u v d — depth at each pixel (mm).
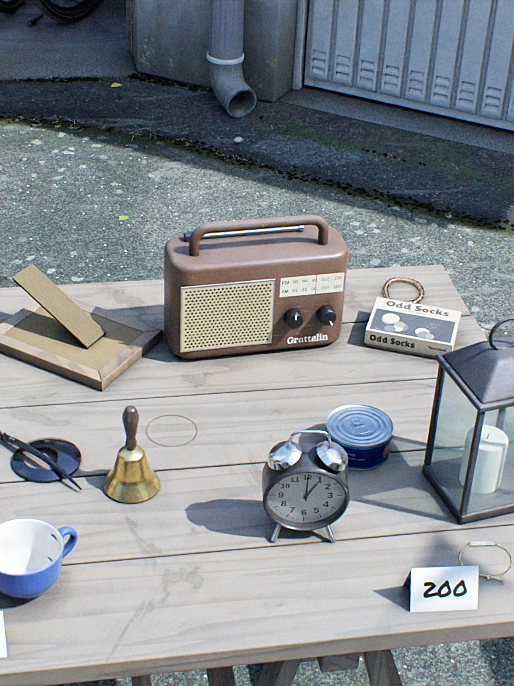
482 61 4102
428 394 1706
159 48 4409
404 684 2237
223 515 1488
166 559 1422
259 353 1770
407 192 3833
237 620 1350
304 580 1404
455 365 1446
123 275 3346
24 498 1497
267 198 3745
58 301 1751
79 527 1460
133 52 4590
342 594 1389
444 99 4224
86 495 1506
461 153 4068
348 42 4268
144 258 3424
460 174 3941
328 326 1764
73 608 1354
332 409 1669
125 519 1474
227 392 1693
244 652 1322
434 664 2278
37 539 1386
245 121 4199
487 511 1495
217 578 1401
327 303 1741
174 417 1639
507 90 4126
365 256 3487
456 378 1433
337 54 4308
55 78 4427
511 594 1401
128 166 3878
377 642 1350
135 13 4407
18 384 1684
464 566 1369
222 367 1738
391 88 4286
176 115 4214
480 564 1438
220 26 4100
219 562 1422
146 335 1765
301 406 1671
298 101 4350
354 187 3844
